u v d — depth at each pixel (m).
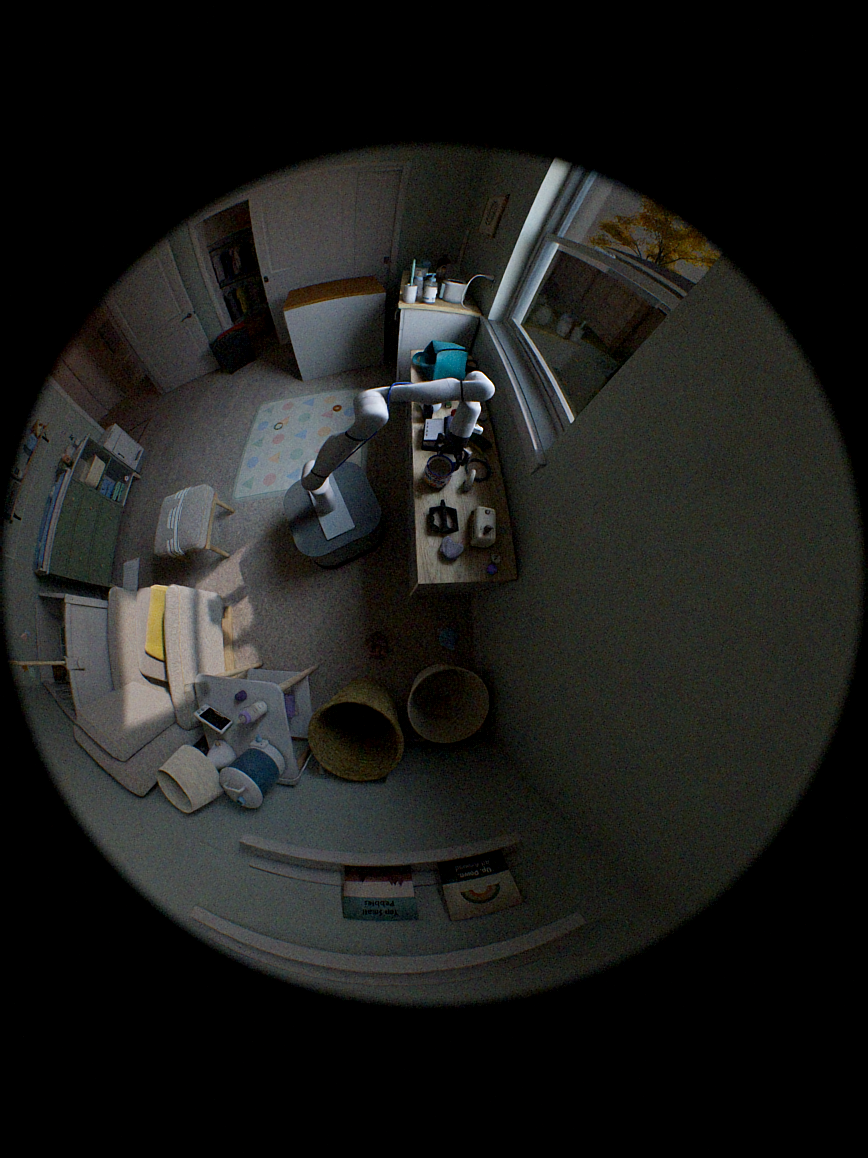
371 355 1.598
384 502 1.511
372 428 0.596
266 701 0.707
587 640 0.536
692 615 0.257
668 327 0.145
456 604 1.468
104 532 0.807
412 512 1.061
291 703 1.007
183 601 0.720
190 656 0.718
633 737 0.337
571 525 0.593
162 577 1.154
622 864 0.179
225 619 1.116
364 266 0.990
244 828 0.351
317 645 1.305
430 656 1.393
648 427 0.299
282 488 1.417
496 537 0.902
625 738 0.358
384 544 1.465
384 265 1.015
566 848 0.334
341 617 1.355
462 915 0.171
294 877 0.230
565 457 0.577
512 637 0.967
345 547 1.170
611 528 0.452
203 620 0.853
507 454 0.922
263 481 1.403
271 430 1.474
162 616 0.751
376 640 1.326
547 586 0.722
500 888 0.240
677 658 0.278
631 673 0.384
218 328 1.042
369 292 0.974
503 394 0.869
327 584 1.374
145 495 1.191
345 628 1.348
